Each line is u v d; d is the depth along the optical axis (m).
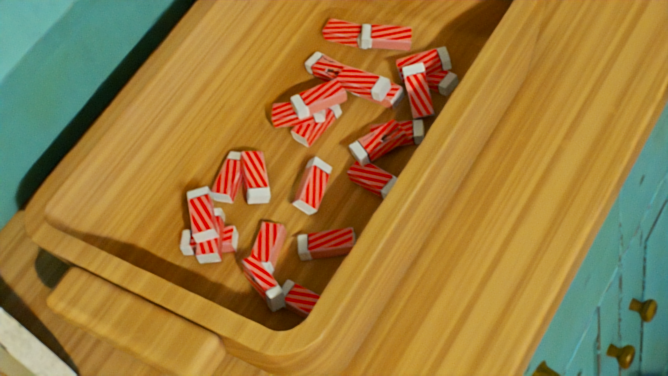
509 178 0.821
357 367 0.751
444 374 0.733
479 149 0.831
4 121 0.872
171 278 0.814
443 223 0.809
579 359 0.957
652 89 0.841
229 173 0.850
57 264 0.872
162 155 0.854
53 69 0.901
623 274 1.003
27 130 0.897
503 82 0.802
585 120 0.838
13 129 0.883
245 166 0.838
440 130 0.729
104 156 0.806
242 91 0.912
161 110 0.843
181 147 0.869
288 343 0.654
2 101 0.863
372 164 0.822
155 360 0.678
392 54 0.905
